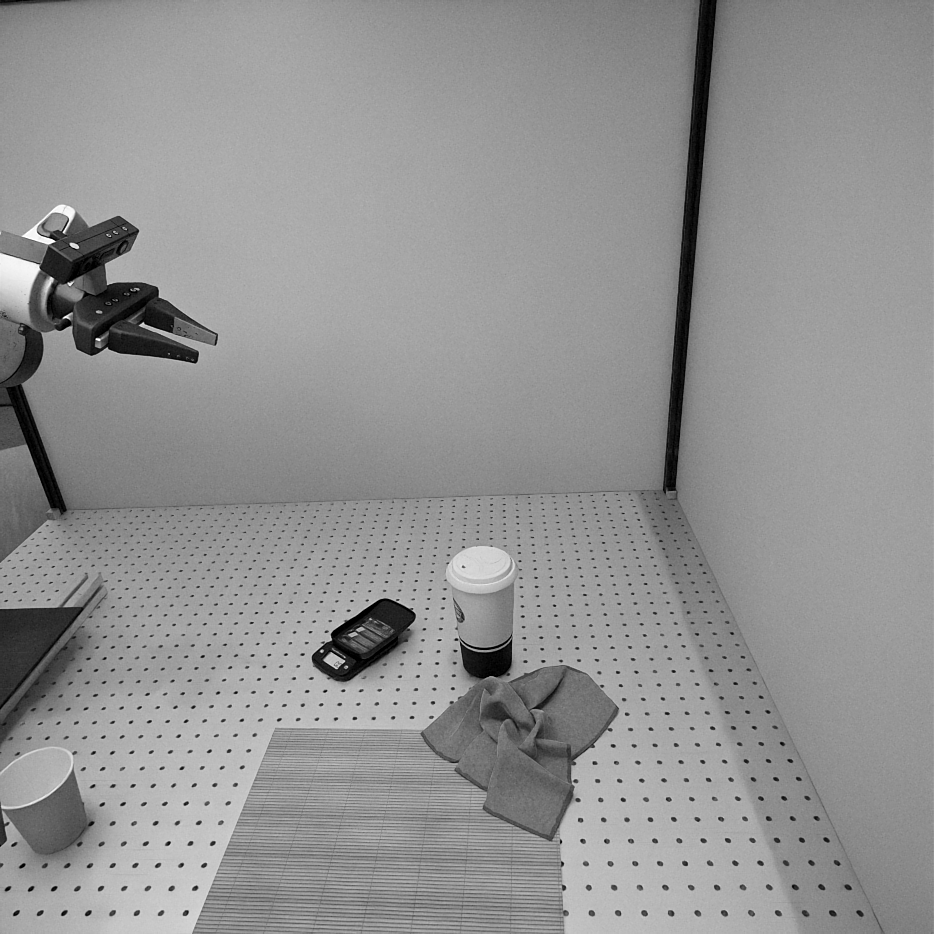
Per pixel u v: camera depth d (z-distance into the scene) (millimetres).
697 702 905
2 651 1006
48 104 1134
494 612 908
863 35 622
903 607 592
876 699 642
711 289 1100
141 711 949
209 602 1160
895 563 602
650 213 1176
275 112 1127
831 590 724
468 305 1256
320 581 1195
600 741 859
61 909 710
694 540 1240
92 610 1156
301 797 808
